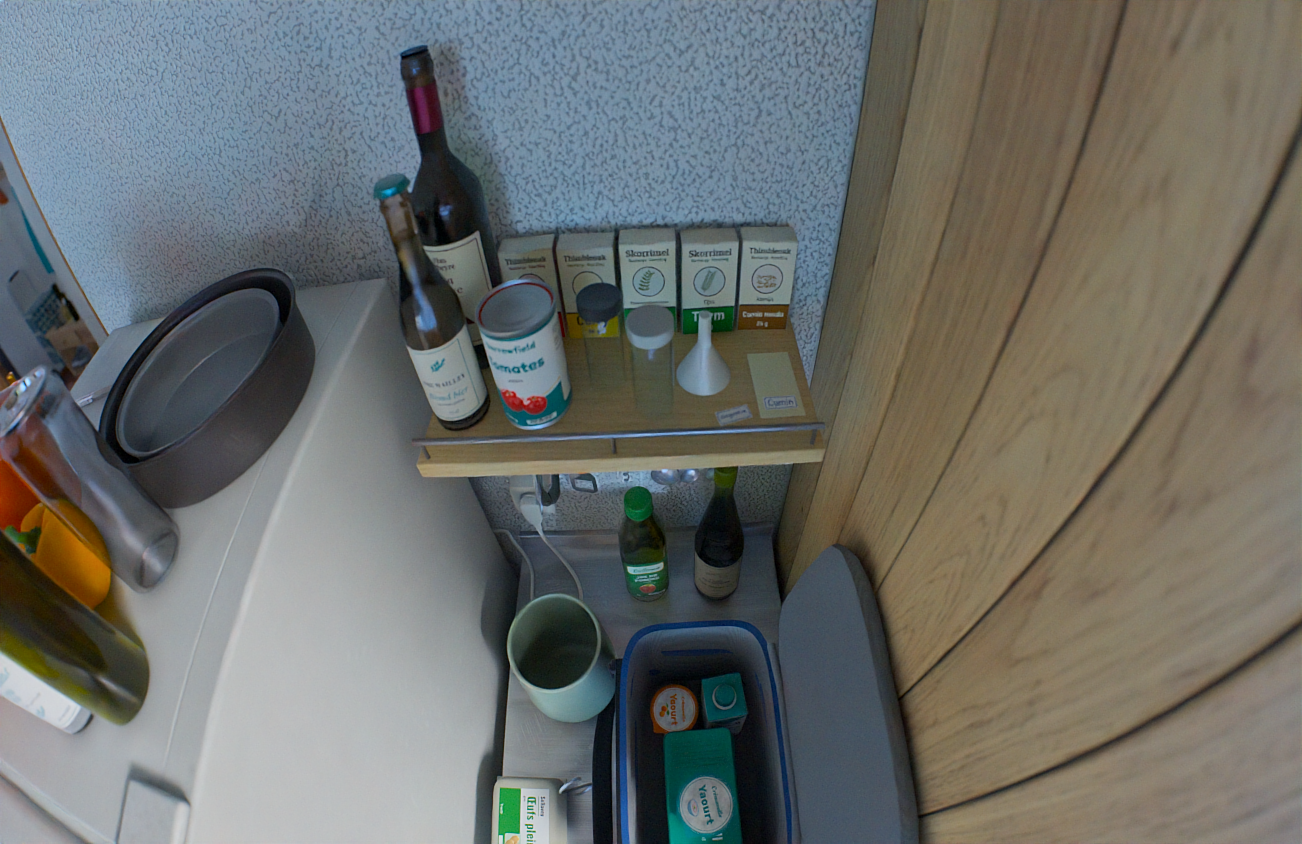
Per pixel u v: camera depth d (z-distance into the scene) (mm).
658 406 522
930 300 359
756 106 461
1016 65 225
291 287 405
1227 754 109
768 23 407
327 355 431
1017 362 260
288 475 345
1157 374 161
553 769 691
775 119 471
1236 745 107
